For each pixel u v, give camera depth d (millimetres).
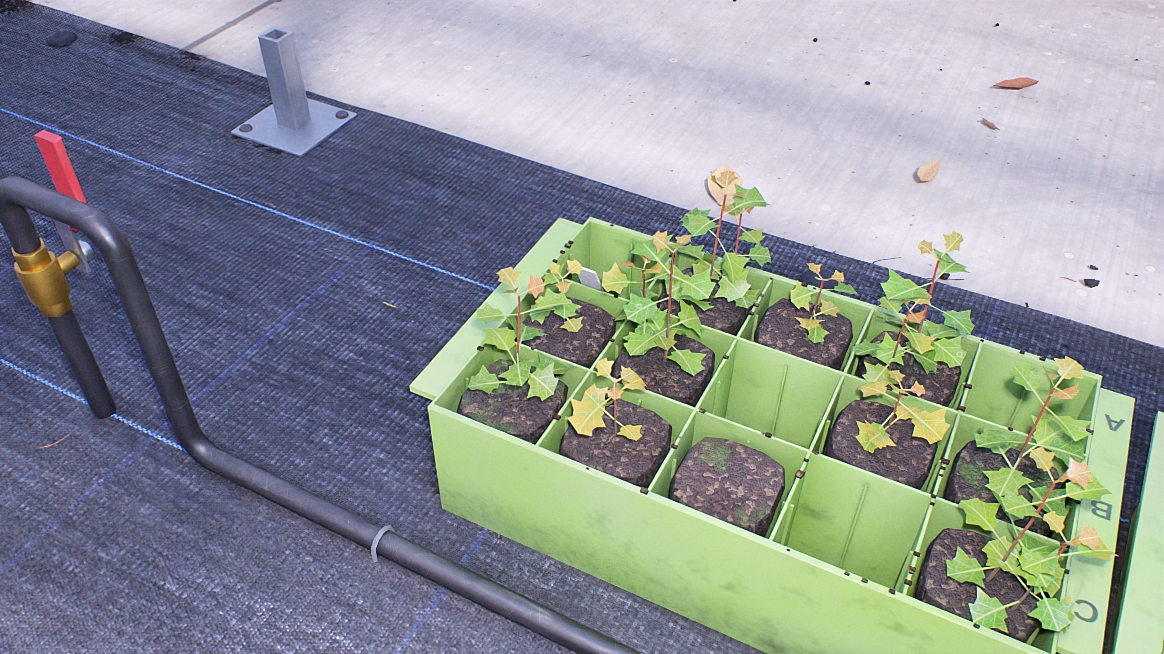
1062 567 515
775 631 560
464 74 1090
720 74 1094
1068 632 480
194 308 796
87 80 1070
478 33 1163
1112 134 1007
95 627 586
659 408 600
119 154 964
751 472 560
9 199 570
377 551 618
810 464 568
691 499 545
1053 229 887
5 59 1104
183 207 899
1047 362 618
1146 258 857
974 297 810
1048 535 588
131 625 587
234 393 728
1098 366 752
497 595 587
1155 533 523
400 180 934
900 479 557
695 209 655
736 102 1049
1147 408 723
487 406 596
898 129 1011
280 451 687
